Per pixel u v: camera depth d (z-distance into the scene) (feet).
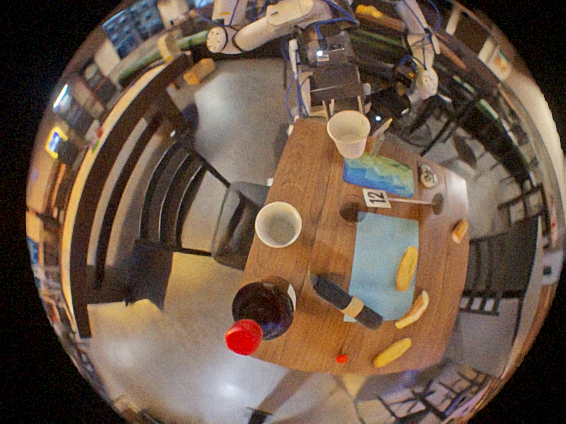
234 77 5.762
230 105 5.145
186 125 4.656
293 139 1.690
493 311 0.861
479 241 1.633
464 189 1.546
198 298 3.416
